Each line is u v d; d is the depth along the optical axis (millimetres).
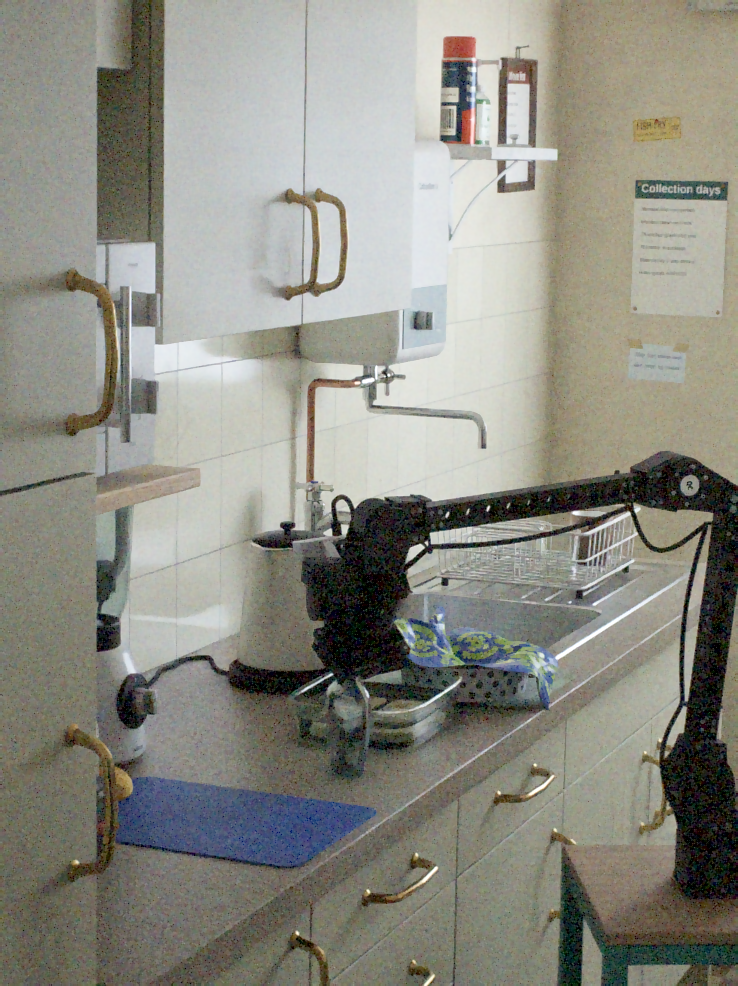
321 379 3785
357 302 3179
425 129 4266
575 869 2986
